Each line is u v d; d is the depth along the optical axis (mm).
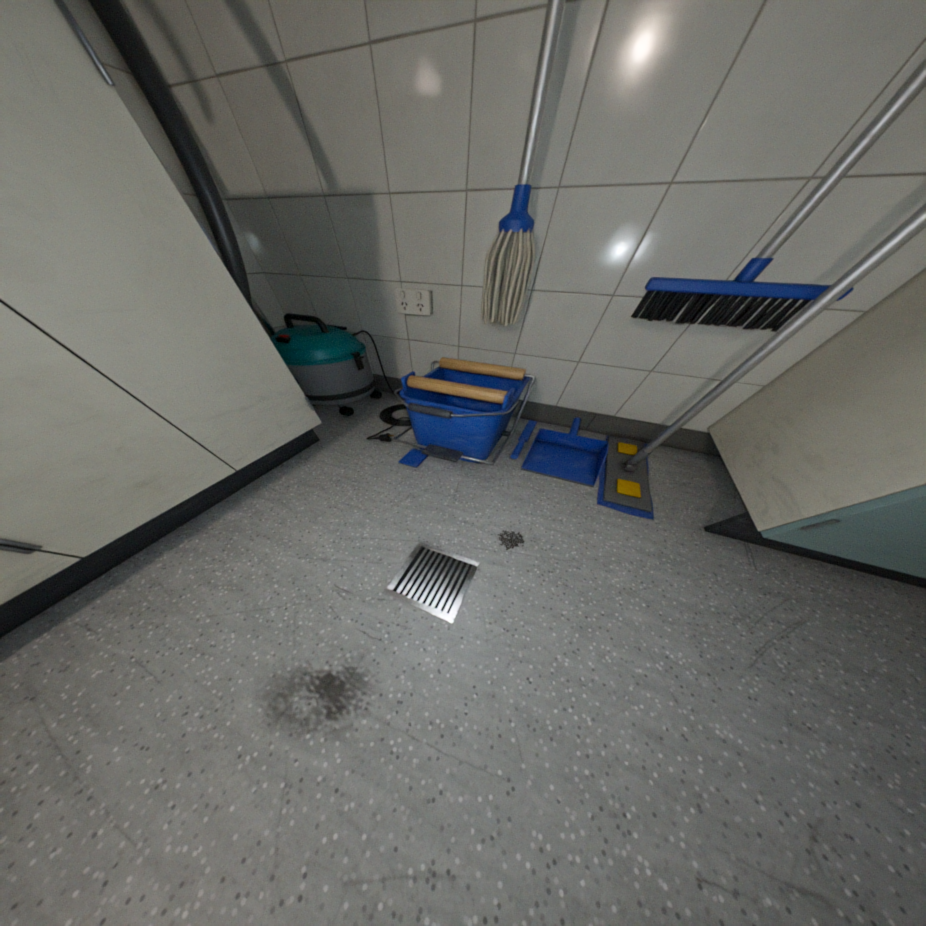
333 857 280
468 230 605
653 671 410
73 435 363
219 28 490
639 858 283
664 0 339
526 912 258
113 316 350
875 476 372
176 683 387
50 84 256
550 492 710
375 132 529
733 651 433
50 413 338
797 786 323
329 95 510
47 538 383
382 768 328
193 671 398
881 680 407
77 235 303
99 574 505
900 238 308
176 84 578
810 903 265
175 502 512
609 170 465
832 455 436
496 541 587
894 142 361
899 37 311
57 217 288
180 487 509
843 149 377
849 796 318
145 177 326
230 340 479
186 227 374
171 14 496
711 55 357
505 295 608
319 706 371
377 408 1059
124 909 256
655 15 348
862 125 359
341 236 713
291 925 251
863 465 391
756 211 446
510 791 316
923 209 292
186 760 330
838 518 393
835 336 529
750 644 441
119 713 361
